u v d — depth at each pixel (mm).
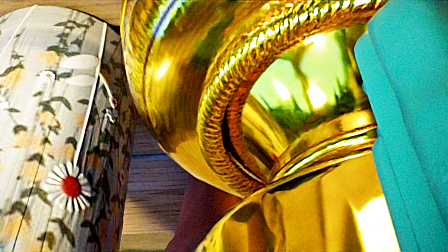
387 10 57
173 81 139
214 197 329
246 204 83
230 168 153
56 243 167
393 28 53
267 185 83
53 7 254
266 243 73
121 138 229
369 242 62
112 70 245
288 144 119
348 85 112
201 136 141
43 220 169
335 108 112
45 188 177
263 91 125
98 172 201
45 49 228
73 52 233
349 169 72
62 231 171
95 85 227
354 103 110
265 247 73
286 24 111
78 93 217
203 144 143
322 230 68
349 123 106
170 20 127
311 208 71
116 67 249
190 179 364
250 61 118
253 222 79
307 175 76
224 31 124
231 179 155
